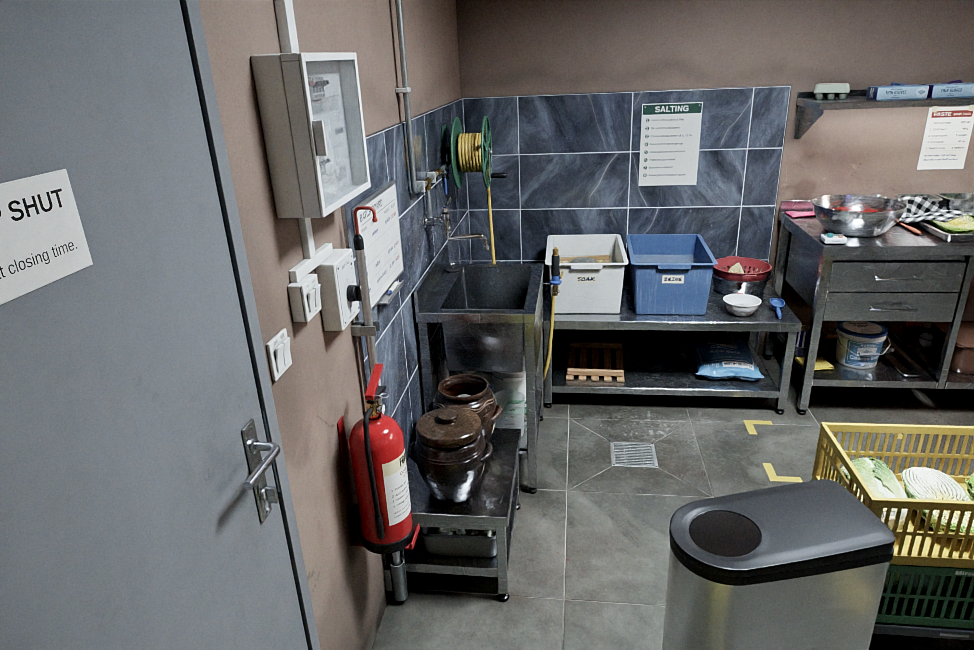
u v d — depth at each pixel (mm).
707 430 3160
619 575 2314
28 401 762
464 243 3661
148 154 971
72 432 829
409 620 2169
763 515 1646
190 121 1075
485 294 3066
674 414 3311
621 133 3515
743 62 3317
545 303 3444
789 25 3228
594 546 2455
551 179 3656
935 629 1888
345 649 1831
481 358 2601
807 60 3276
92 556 866
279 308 1401
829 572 1531
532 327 2470
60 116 805
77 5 830
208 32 1122
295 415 1487
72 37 823
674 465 2910
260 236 1314
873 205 3196
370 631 2057
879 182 3450
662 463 2929
